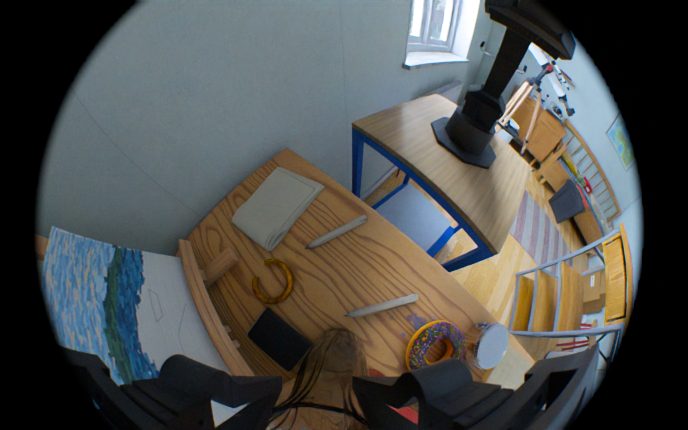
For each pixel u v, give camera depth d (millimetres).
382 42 326
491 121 257
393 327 238
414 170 340
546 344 534
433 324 213
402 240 294
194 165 260
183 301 168
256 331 235
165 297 143
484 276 906
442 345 215
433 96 479
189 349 124
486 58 955
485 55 928
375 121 402
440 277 262
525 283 771
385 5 199
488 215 279
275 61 226
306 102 363
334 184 348
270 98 289
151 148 162
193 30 74
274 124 348
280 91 292
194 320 163
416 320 238
